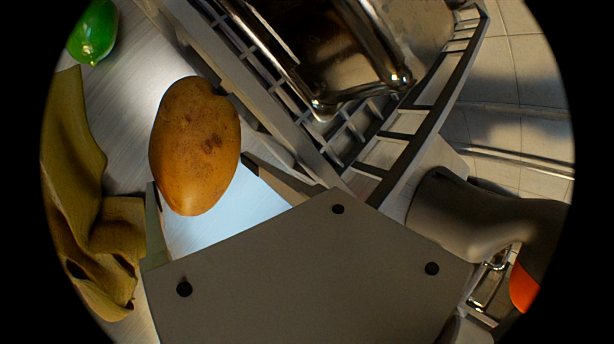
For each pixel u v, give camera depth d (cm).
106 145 15.4
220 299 6.0
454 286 6.1
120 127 15.9
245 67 11.6
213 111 14.3
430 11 13.0
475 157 62.1
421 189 46.7
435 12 13.4
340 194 11.8
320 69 17.7
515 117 42.6
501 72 38.1
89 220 12.3
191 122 13.2
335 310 5.9
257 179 23.6
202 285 6.4
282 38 17.2
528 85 33.4
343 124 25.6
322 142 24.6
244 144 22.2
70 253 10.8
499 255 82.2
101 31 10.2
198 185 14.1
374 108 27.5
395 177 19.9
